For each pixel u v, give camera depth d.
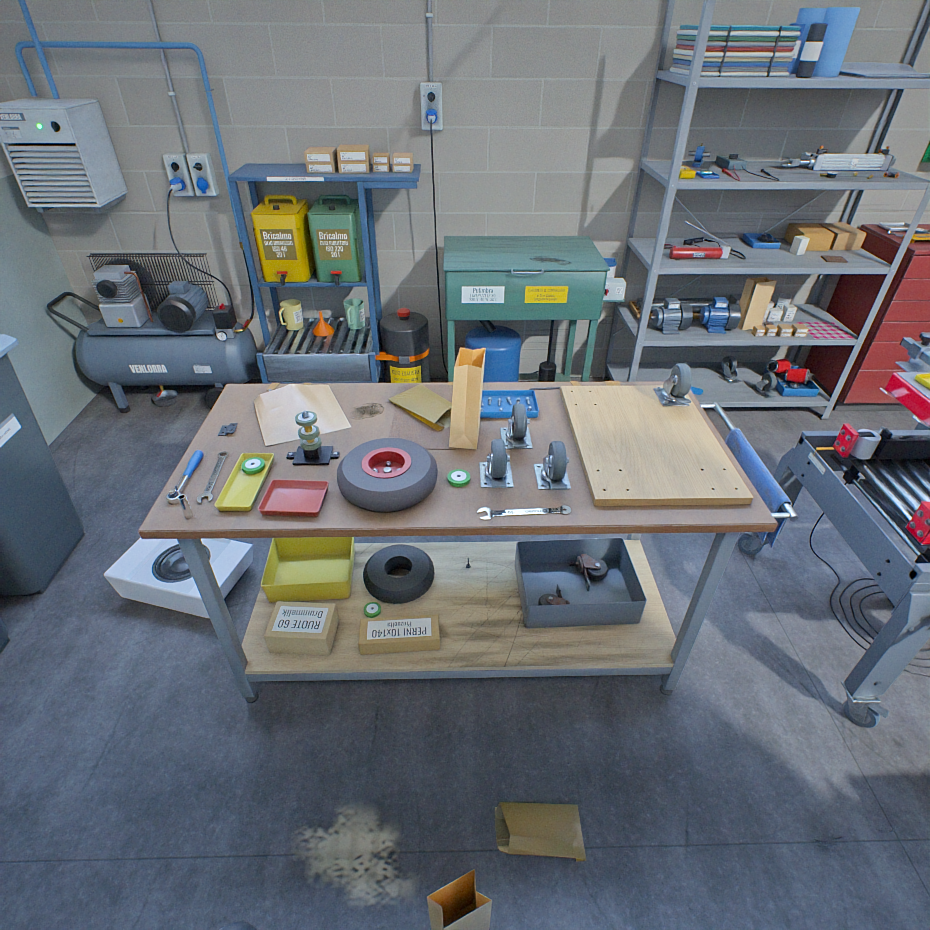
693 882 1.540
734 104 2.811
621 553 2.154
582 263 2.715
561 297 2.742
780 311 3.173
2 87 2.700
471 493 1.493
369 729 1.864
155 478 2.868
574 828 1.630
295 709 1.917
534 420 1.766
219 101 2.754
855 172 2.727
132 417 3.302
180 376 3.184
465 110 2.800
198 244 3.154
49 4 2.521
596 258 2.773
